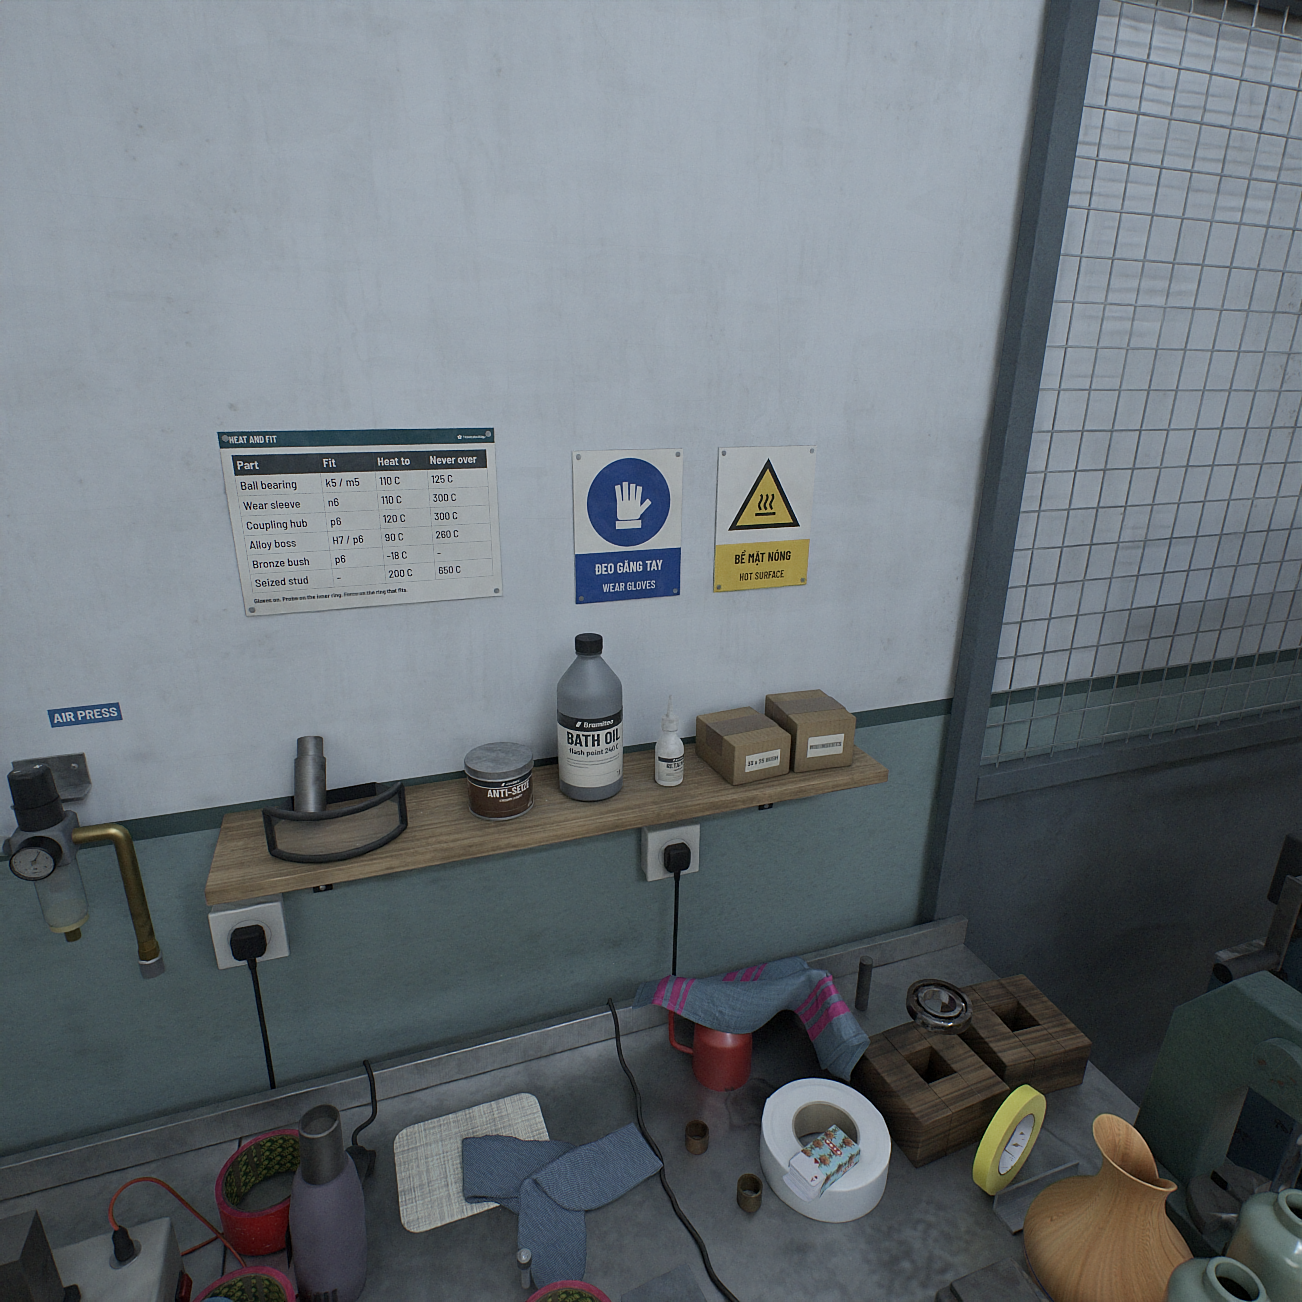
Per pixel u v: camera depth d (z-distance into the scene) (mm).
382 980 1160
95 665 909
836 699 1281
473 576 1019
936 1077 1097
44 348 805
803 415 1109
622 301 980
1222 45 1151
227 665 956
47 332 801
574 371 987
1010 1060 1075
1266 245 1291
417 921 1150
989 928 1535
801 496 1142
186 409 862
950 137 1056
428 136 859
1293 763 1708
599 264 958
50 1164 961
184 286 828
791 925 1402
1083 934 1643
